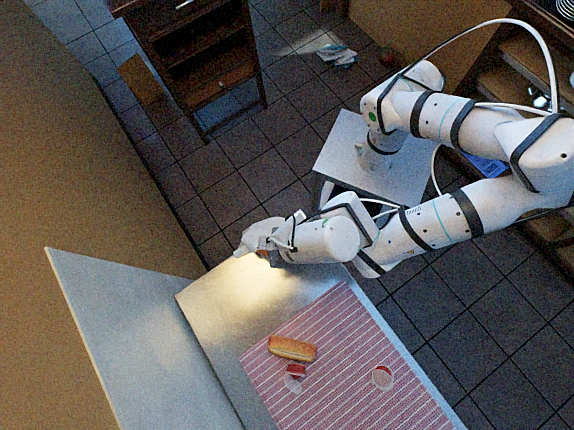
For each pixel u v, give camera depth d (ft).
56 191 2.423
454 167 6.350
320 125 6.823
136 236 3.403
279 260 2.592
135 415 1.680
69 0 8.494
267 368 2.918
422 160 3.762
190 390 2.380
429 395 2.787
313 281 3.173
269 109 7.022
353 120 3.992
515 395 4.991
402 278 5.671
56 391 1.350
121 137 5.972
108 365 1.730
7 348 1.268
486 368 5.135
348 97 7.035
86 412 1.422
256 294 3.156
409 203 3.589
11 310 1.396
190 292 3.192
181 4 3.963
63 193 2.506
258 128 6.870
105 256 2.492
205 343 3.024
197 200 6.362
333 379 2.863
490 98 4.641
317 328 3.014
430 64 2.522
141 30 3.982
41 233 1.932
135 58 6.390
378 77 7.180
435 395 2.794
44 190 2.273
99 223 2.765
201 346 3.021
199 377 2.654
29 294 1.546
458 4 5.251
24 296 1.510
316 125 6.827
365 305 3.074
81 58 7.780
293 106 7.028
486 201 1.806
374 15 7.053
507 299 5.472
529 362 5.137
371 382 2.842
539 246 5.726
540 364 5.120
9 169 2.042
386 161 3.515
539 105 4.297
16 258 1.616
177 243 4.839
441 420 2.721
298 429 2.746
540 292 5.486
